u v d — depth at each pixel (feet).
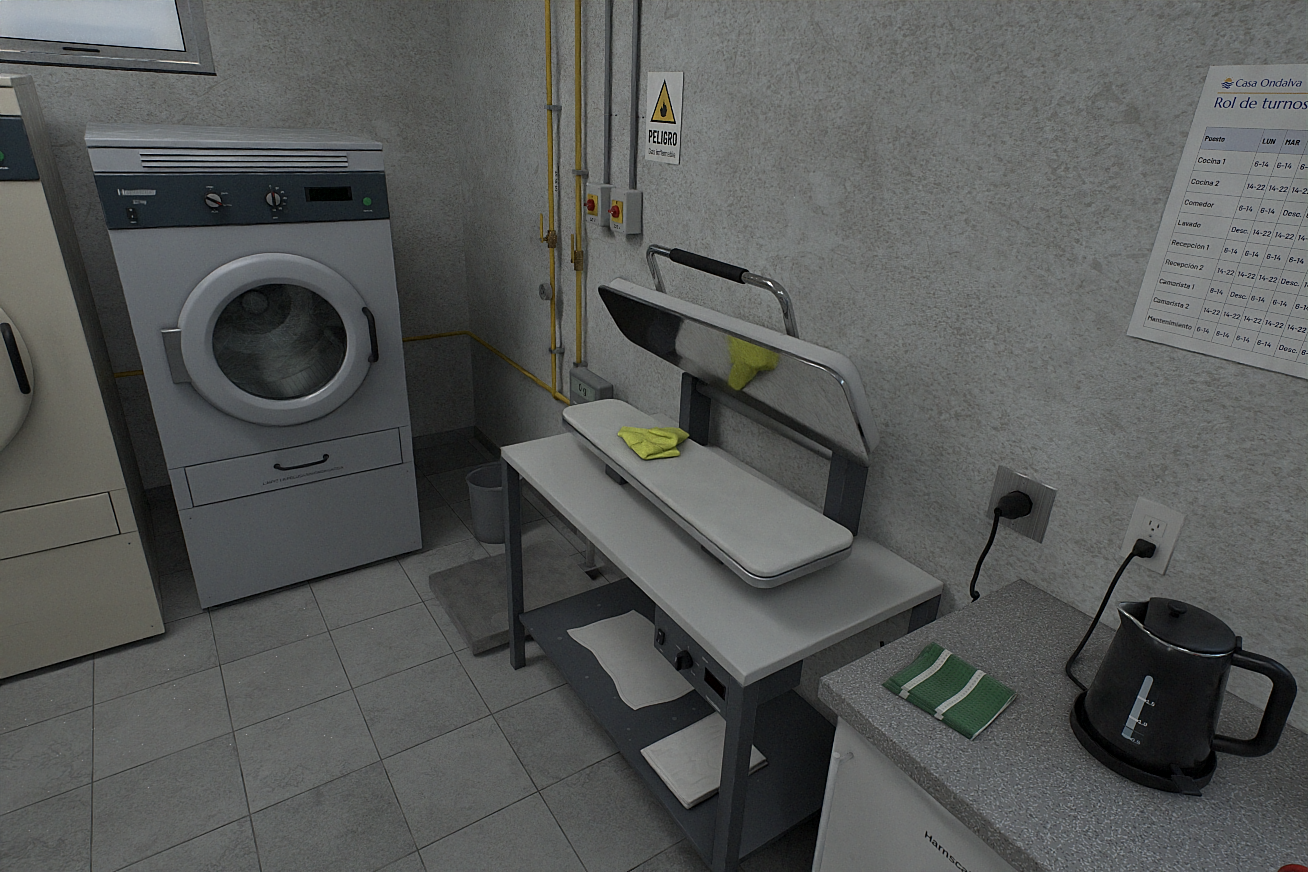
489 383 12.660
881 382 5.670
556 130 9.081
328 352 10.359
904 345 5.430
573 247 8.898
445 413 13.280
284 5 9.978
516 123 9.938
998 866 3.417
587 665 7.305
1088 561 4.611
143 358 7.628
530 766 7.080
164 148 7.138
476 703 7.776
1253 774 3.592
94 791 6.688
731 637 4.826
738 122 6.424
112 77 9.302
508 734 7.419
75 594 7.822
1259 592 3.903
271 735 7.307
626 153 7.927
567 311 9.758
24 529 7.367
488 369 12.572
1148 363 4.120
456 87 11.379
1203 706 3.359
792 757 6.386
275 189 7.719
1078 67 4.134
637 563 5.550
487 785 6.870
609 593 8.377
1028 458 4.803
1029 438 4.772
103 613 8.032
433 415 13.167
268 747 7.175
